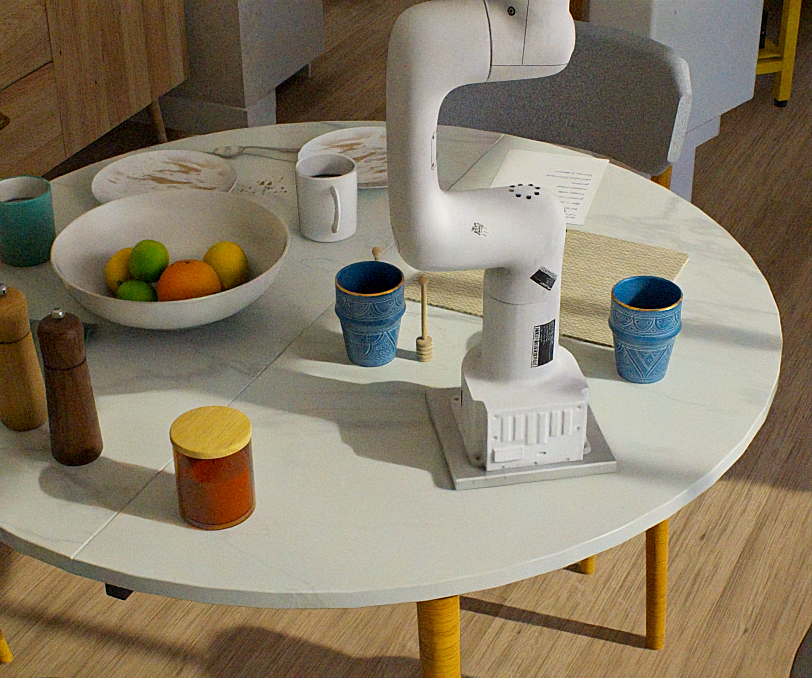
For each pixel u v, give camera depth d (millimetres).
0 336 1715
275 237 2012
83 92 3740
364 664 2548
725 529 2820
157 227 2079
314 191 2110
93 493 1693
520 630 2609
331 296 2033
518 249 1601
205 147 2413
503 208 1593
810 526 2823
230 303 1873
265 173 2335
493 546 1608
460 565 1584
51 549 1616
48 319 1671
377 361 1885
